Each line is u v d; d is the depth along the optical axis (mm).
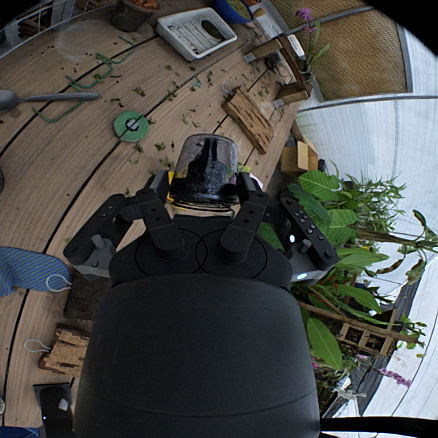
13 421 144
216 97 364
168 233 74
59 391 220
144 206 92
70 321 255
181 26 237
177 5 204
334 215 1384
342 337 997
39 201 202
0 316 172
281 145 600
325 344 916
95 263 78
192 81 311
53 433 124
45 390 205
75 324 261
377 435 1158
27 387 188
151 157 304
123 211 111
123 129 246
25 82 129
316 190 1445
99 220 91
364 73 979
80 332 256
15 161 165
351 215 1329
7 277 165
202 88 333
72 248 74
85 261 79
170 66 269
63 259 240
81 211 247
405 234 2786
